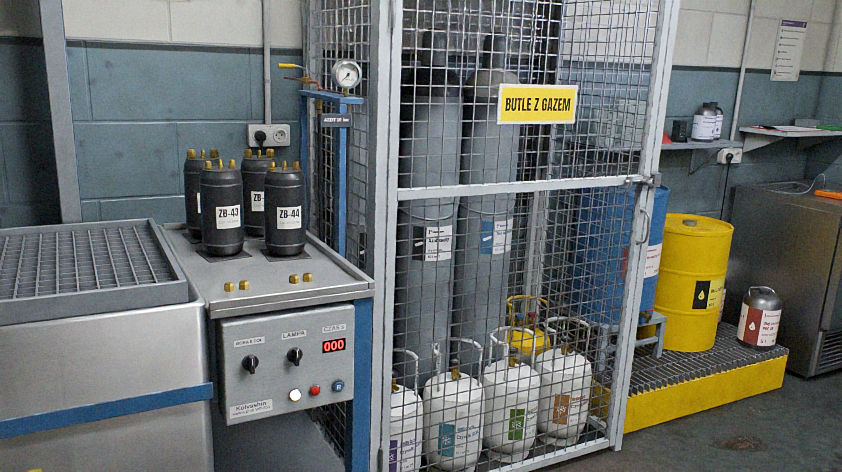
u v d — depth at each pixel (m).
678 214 3.355
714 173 3.531
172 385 1.477
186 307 1.449
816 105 3.787
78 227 1.913
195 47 2.197
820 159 3.797
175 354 1.463
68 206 1.902
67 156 1.870
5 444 1.347
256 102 2.333
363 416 1.742
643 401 2.802
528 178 2.968
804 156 3.853
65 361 1.360
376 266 1.952
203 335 1.487
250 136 2.321
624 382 2.593
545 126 2.874
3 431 1.333
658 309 3.156
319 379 1.641
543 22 2.800
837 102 3.686
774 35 3.480
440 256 2.493
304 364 1.611
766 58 3.495
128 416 1.449
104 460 1.448
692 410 2.977
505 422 2.506
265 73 2.304
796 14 3.518
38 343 1.328
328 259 1.879
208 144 2.294
